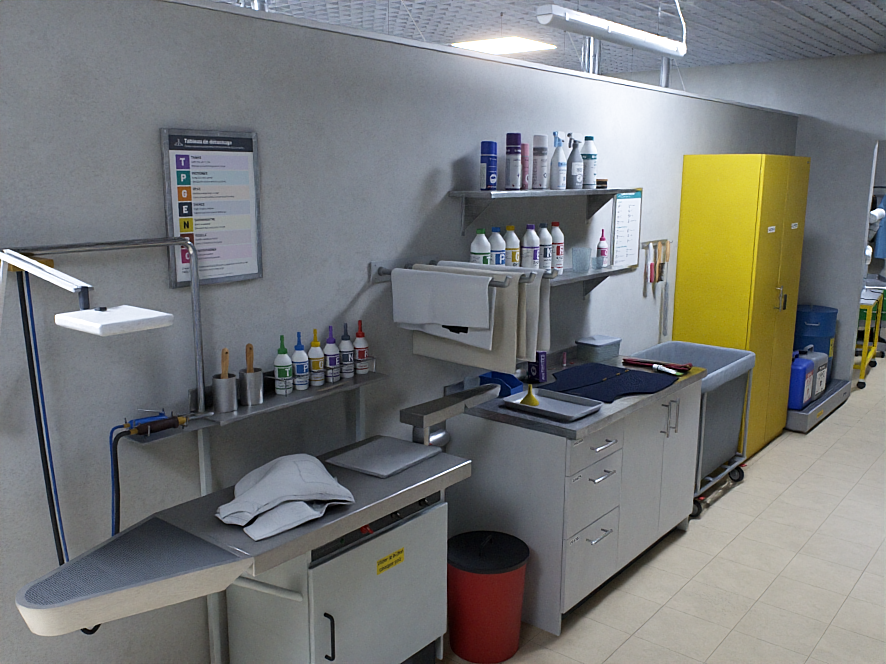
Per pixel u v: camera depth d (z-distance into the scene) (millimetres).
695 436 4155
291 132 2677
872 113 6419
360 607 2570
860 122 6482
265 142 2601
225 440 2633
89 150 2161
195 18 2352
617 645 3248
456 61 3278
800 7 4697
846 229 6664
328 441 2998
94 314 1531
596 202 4208
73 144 2126
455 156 3352
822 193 6737
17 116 2010
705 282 5123
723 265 5035
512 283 2864
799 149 6796
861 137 6493
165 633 2551
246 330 2641
